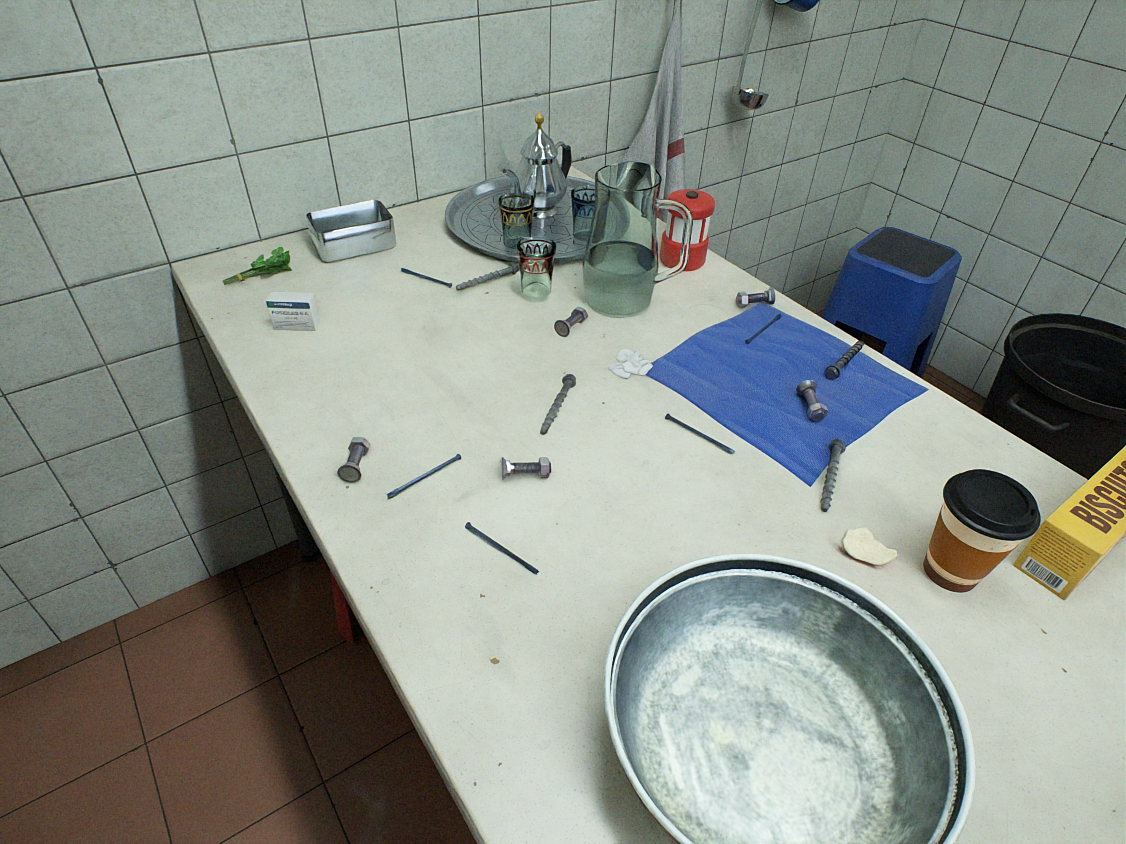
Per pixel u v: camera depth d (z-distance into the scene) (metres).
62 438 1.262
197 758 1.335
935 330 2.063
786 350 1.049
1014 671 0.677
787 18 1.654
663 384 0.984
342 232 1.182
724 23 1.561
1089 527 0.712
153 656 1.485
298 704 1.416
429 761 1.340
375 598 0.722
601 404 0.951
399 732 1.379
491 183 1.419
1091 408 1.510
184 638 1.517
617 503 0.823
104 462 1.331
